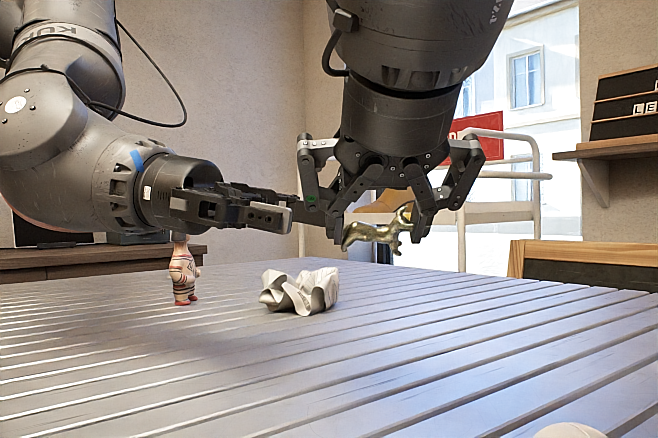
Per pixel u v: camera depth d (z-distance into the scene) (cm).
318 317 70.2
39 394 42.5
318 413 37.4
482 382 43.1
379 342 56.5
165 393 42.1
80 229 53.4
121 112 58.9
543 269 133.1
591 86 151.6
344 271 120.7
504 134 147.4
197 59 229.2
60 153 48.8
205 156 231.3
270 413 37.5
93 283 109.7
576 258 126.3
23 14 67.4
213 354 53.3
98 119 53.2
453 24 24.9
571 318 66.2
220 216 41.1
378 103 30.5
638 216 142.4
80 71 59.8
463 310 72.8
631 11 142.5
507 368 46.6
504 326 62.7
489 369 46.4
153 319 71.3
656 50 137.9
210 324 67.4
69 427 36.2
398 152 32.7
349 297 85.4
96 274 158.4
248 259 244.7
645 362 48.6
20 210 51.9
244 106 243.7
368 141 32.9
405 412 37.1
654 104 131.7
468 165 37.4
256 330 63.5
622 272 118.1
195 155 228.4
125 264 163.7
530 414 36.7
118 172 48.3
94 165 48.6
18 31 65.7
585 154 134.6
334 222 41.9
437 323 65.1
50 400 41.1
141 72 213.9
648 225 140.5
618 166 146.2
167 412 38.1
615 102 140.5
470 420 35.5
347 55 28.6
